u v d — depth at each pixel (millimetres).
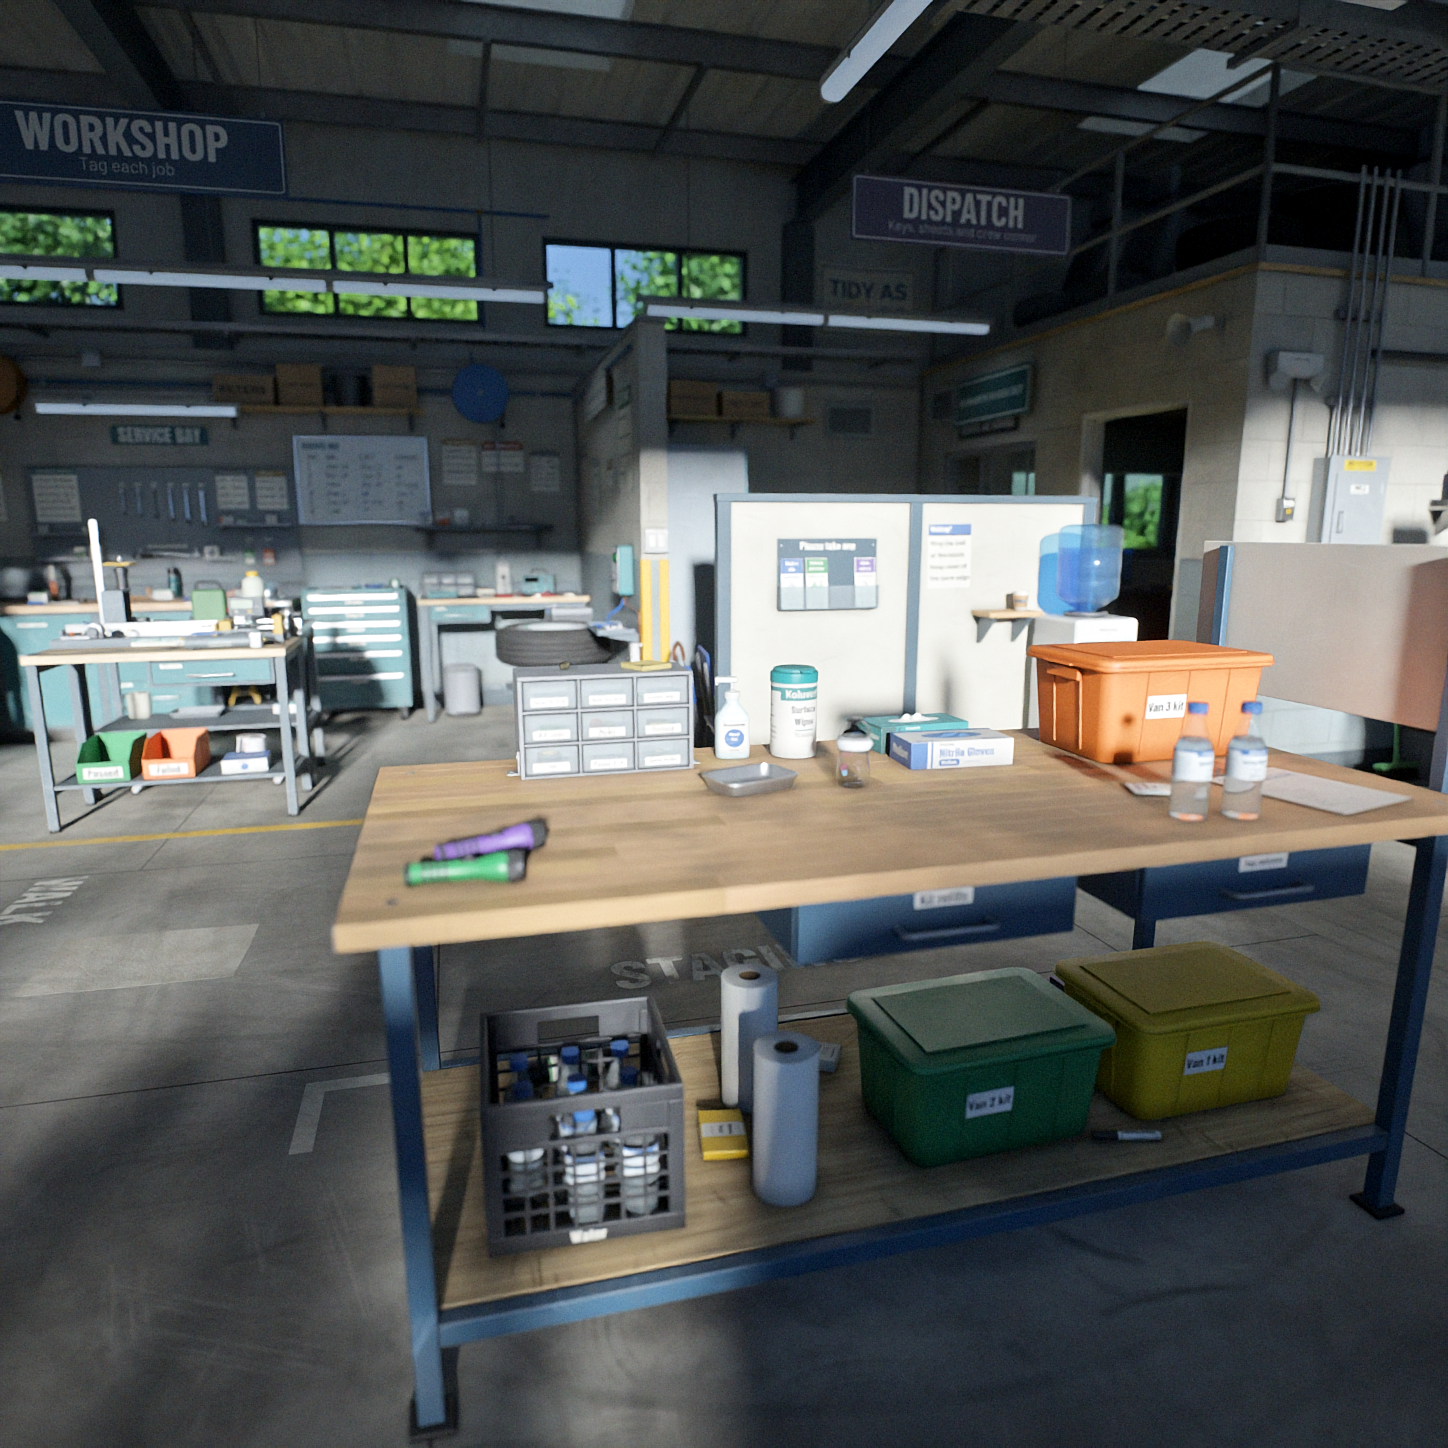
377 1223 1959
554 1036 2691
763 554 4152
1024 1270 1830
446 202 7042
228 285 5412
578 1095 1585
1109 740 2108
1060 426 6343
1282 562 2252
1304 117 6712
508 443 7393
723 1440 1486
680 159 7397
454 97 6438
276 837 4440
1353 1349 1639
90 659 4387
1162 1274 1815
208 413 6459
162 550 6906
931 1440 1484
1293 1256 1856
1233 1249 1877
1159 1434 1489
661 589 5280
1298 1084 2105
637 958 3182
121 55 4820
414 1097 1387
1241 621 2381
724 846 1582
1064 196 4918
